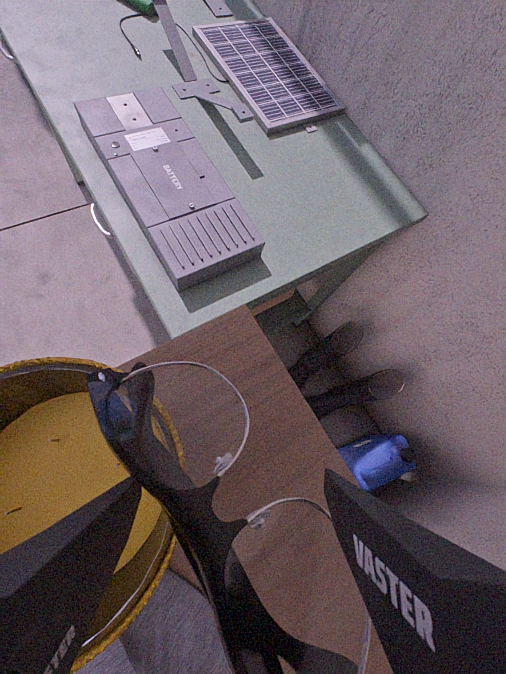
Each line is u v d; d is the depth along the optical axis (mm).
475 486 915
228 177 587
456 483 979
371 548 81
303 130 675
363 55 636
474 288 661
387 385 1015
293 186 613
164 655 249
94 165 536
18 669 56
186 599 273
